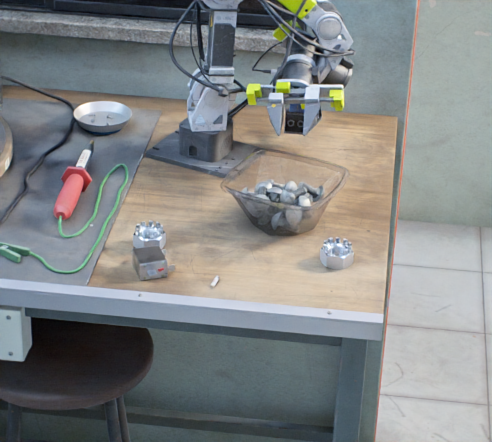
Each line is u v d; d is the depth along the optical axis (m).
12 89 2.735
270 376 3.030
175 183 2.409
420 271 3.921
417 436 3.258
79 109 2.597
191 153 2.477
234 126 2.621
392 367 3.502
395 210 2.791
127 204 2.335
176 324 2.123
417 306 3.758
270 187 2.282
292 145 2.558
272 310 2.054
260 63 2.668
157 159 2.483
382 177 2.456
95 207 2.305
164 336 3.011
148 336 2.468
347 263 2.175
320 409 3.058
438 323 3.688
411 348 3.580
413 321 3.692
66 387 2.320
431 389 3.425
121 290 2.088
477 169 4.071
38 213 2.289
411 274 3.905
